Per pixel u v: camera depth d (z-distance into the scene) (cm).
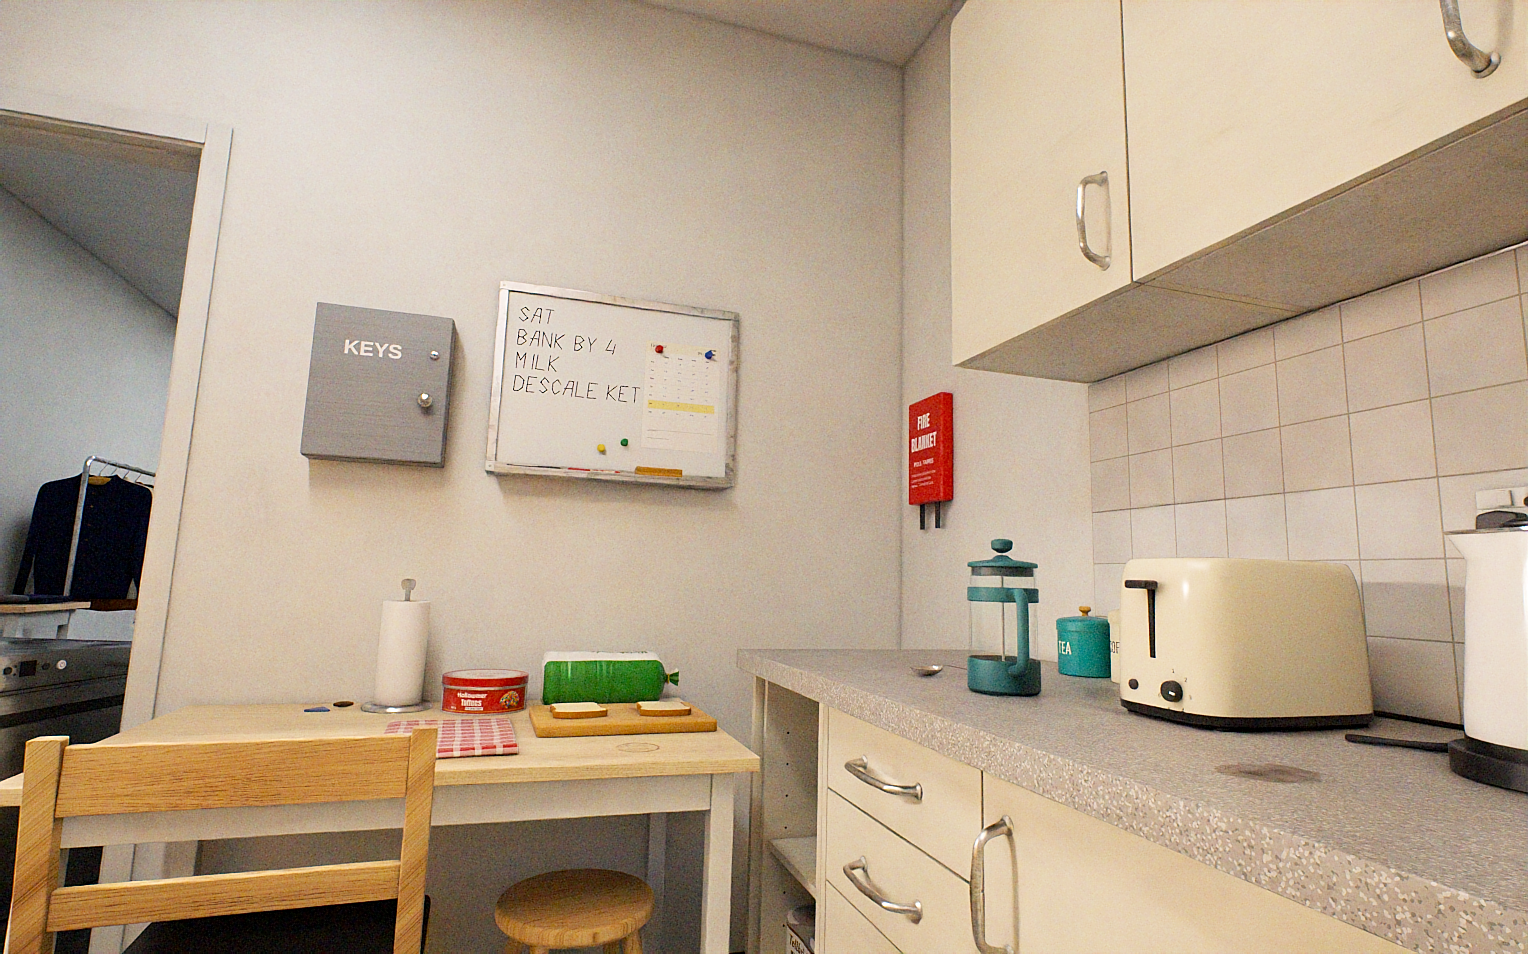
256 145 188.0
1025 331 125.4
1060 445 163.5
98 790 91.2
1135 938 64.5
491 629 190.4
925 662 150.3
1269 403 117.5
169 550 171.2
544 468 191.8
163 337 511.0
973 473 194.0
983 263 138.5
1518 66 64.2
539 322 202.4
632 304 209.9
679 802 134.8
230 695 172.3
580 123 213.7
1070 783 67.5
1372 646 101.1
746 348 220.3
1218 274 100.3
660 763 130.7
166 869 164.8
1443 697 93.1
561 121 212.1
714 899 134.0
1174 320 117.7
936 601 206.5
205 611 172.8
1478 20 67.2
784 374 222.9
